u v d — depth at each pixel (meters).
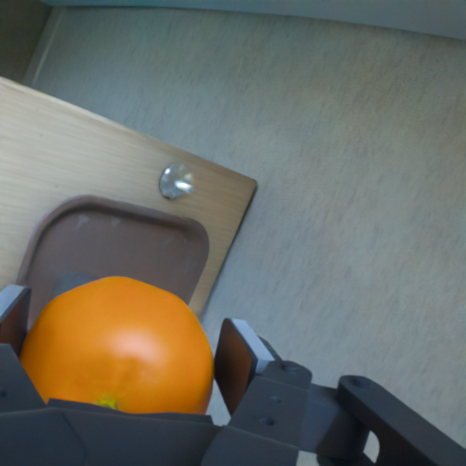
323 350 0.476
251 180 0.546
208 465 0.052
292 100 0.557
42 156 0.345
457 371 0.387
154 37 0.770
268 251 0.543
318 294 0.492
